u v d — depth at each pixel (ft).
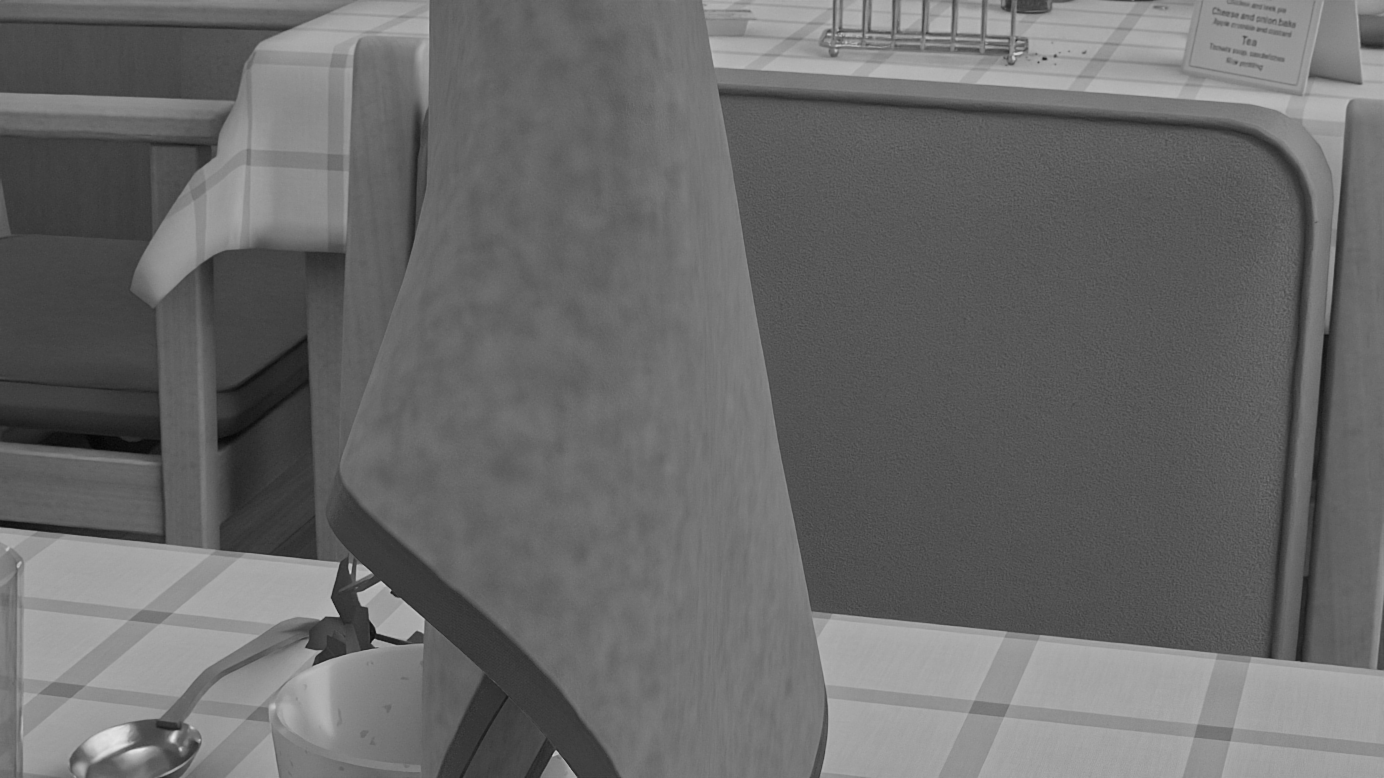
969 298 4.133
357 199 4.410
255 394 8.112
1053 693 3.472
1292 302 4.076
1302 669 3.558
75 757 3.162
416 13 7.786
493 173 1.431
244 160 7.387
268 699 3.409
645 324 1.446
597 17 1.442
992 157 4.110
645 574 1.446
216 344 8.279
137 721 3.252
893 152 4.138
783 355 4.195
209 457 7.892
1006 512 4.168
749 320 1.663
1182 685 3.502
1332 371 4.153
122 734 3.238
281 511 11.778
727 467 1.634
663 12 1.464
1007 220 4.112
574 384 1.422
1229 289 4.072
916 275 4.144
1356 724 3.399
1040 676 3.521
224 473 8.051
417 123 4.375
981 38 7.214
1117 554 4.158
